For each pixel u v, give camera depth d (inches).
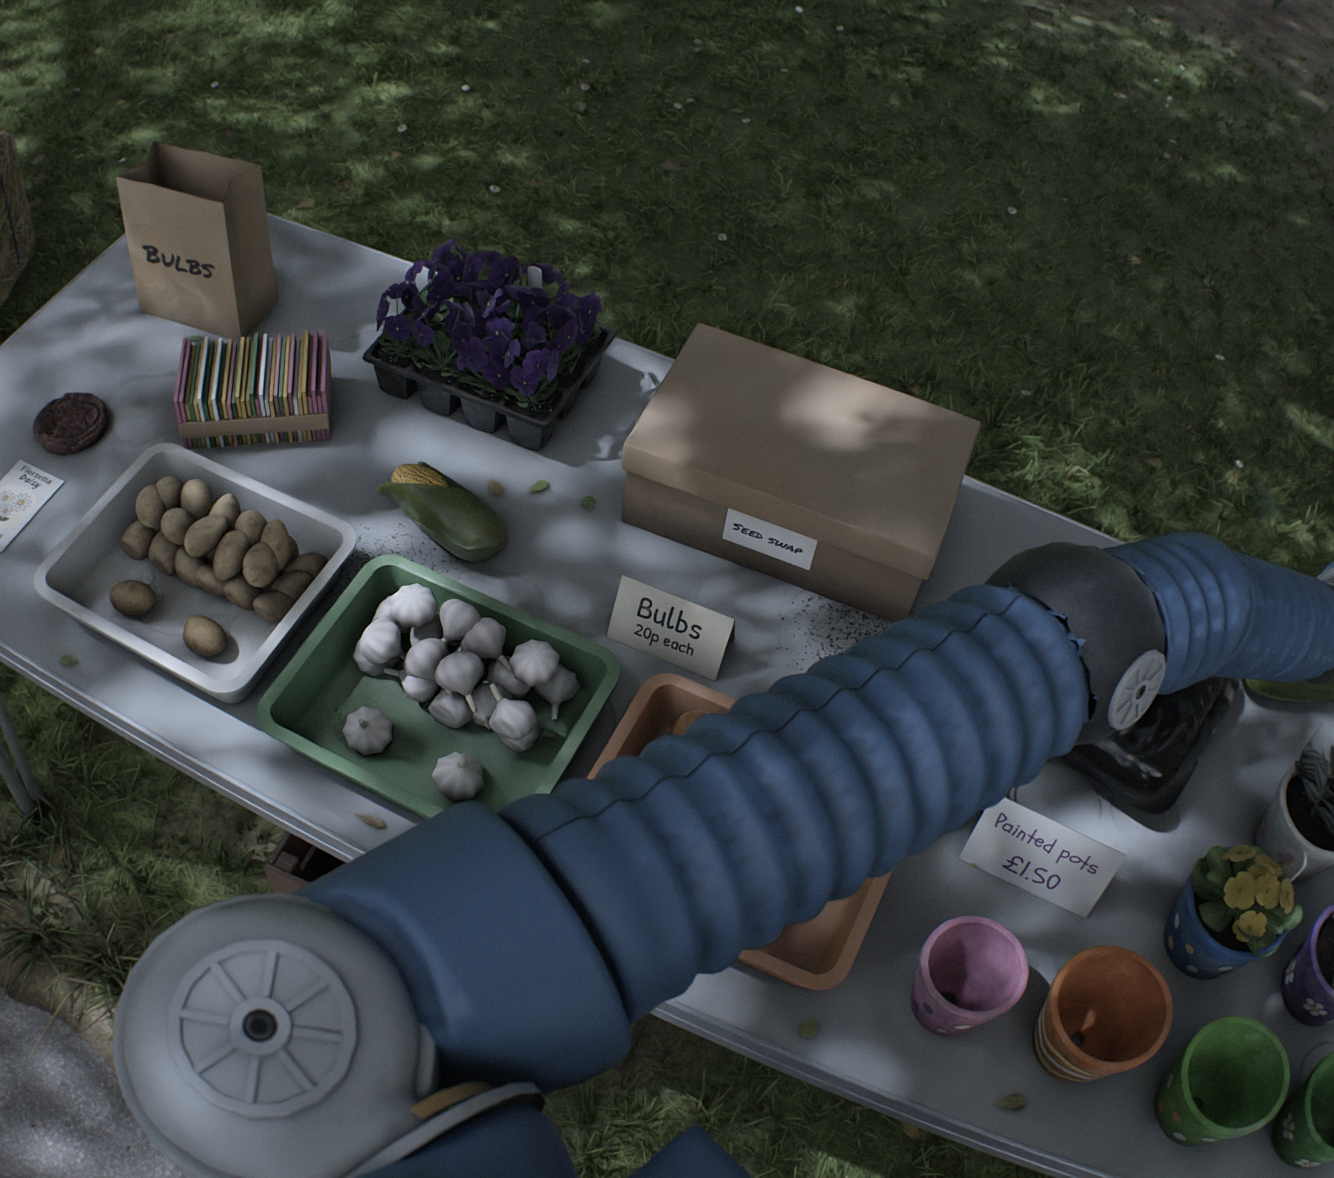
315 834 44.14
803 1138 64.41
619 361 59.11
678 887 20.17
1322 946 40.04
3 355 56.67
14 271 98.58
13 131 115.25
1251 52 149.95
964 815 23.95
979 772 23.34
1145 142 128.97
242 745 45.42
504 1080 19.36
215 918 18.50
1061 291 110.19
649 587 48.11
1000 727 23.66
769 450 50.10
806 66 130.23
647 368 58.98
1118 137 128.77
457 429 55.72
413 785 44.91
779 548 50.69
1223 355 107.40
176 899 69.67
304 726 45.92
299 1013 17.49
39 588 46.08
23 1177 57.65
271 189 110.11
